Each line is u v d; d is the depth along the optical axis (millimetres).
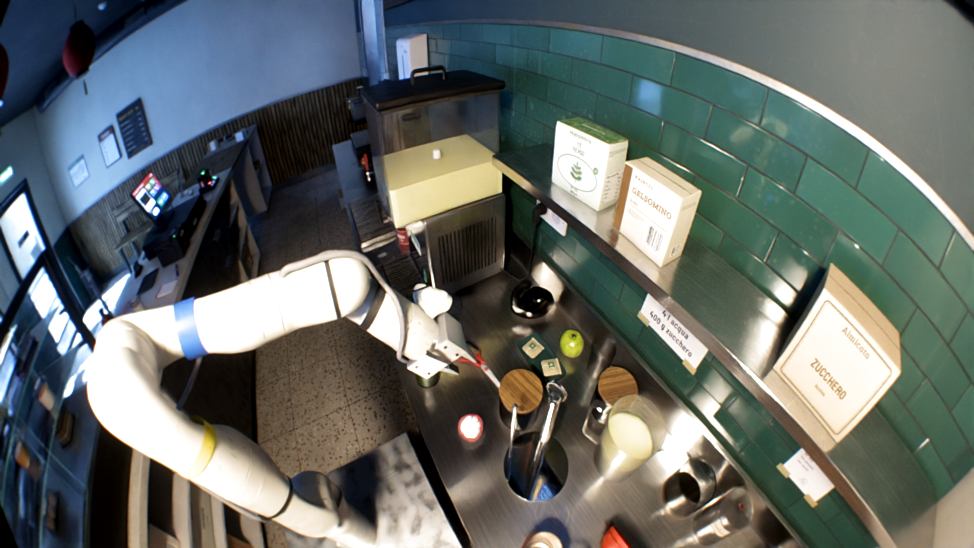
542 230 1091
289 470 1362
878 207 222
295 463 1399
